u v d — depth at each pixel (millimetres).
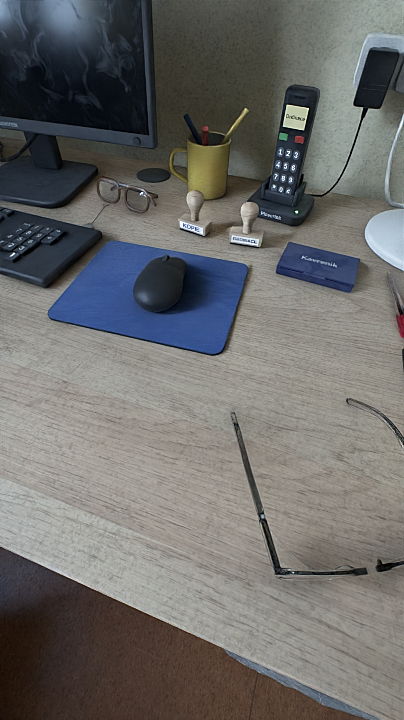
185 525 272
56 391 352
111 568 251
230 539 266
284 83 610
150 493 287
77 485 290
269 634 229
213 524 273
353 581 250
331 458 312
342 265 487
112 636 800
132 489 289
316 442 322
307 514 280
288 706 732
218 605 238
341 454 315
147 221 584
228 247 538
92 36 458
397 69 520
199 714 720
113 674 757
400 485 297
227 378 369
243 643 225
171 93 680
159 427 328
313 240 559
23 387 354
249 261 514
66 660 770
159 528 270
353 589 247
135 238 548
